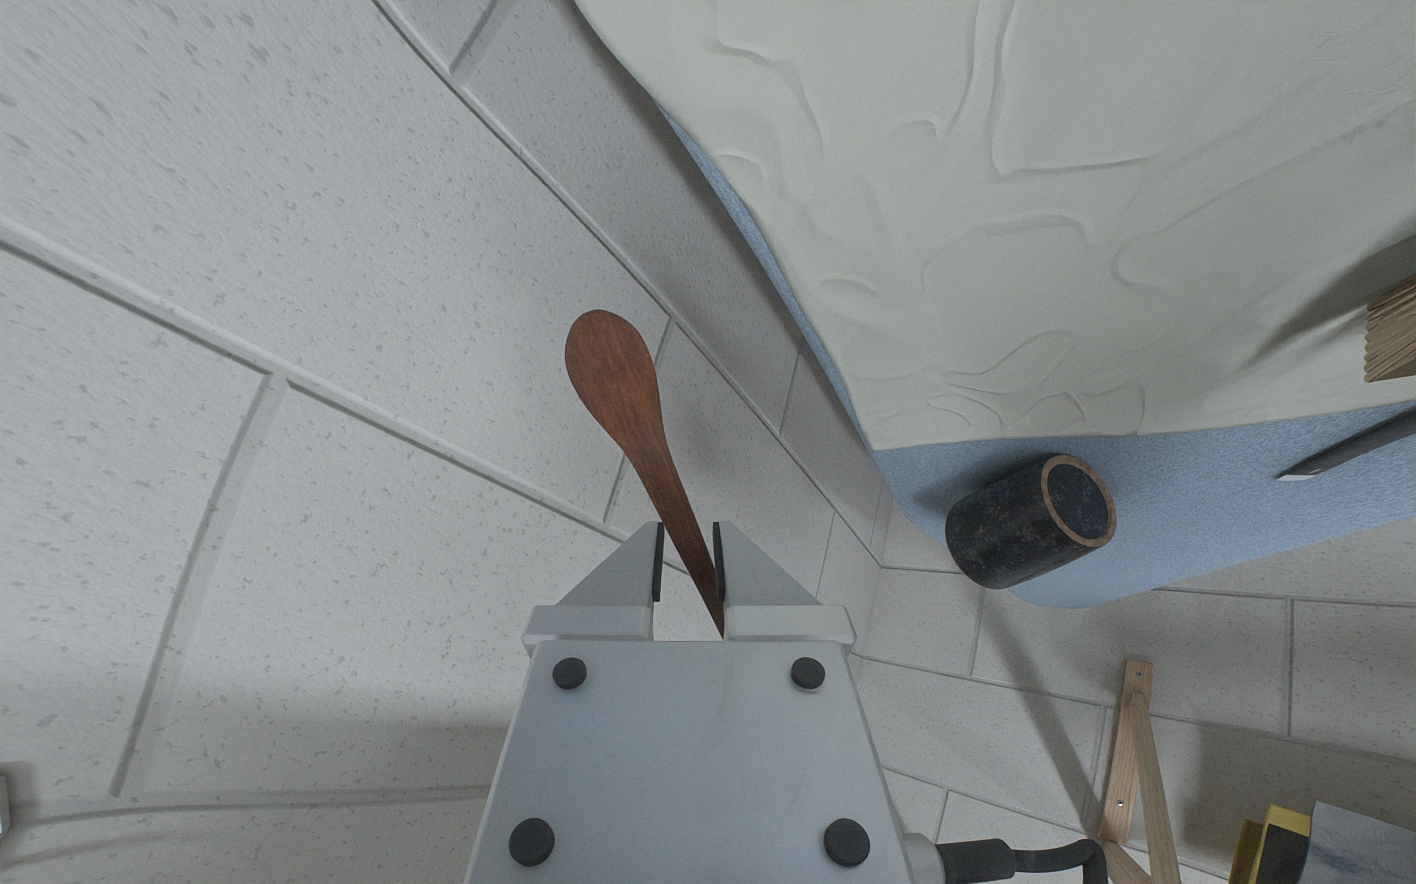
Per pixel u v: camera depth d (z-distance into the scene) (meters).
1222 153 0.106
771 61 0.116
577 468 0.283
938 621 0.752
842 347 0.239
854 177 0.146
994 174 0.129
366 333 0.181
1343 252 0.120
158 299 0.126
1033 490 0.258
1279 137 0.102
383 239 0.178
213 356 0.140
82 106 0.113
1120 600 0.578
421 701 0.222
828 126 0.131
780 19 0.105
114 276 0.118
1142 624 0.551
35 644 0.115
